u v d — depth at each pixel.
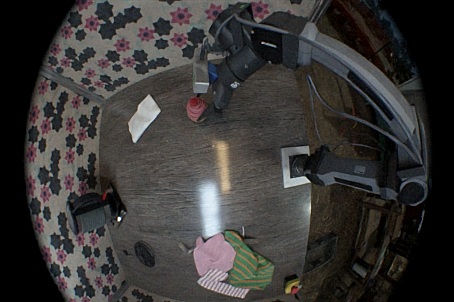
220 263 0.419
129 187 0.430
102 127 0.440
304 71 1.304
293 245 0.424
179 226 0.427
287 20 0.082
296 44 0.081
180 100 0.443
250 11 0.116
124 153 0.435
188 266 0.420
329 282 1.187
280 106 0.443
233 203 0.431
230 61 0.180
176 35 0.291
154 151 0.436
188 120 0.440
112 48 0.206
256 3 0.203
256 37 0.110
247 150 0.437
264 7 0.214
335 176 0.210
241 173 0.434
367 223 0.955
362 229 0.989
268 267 0.392
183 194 0.431
